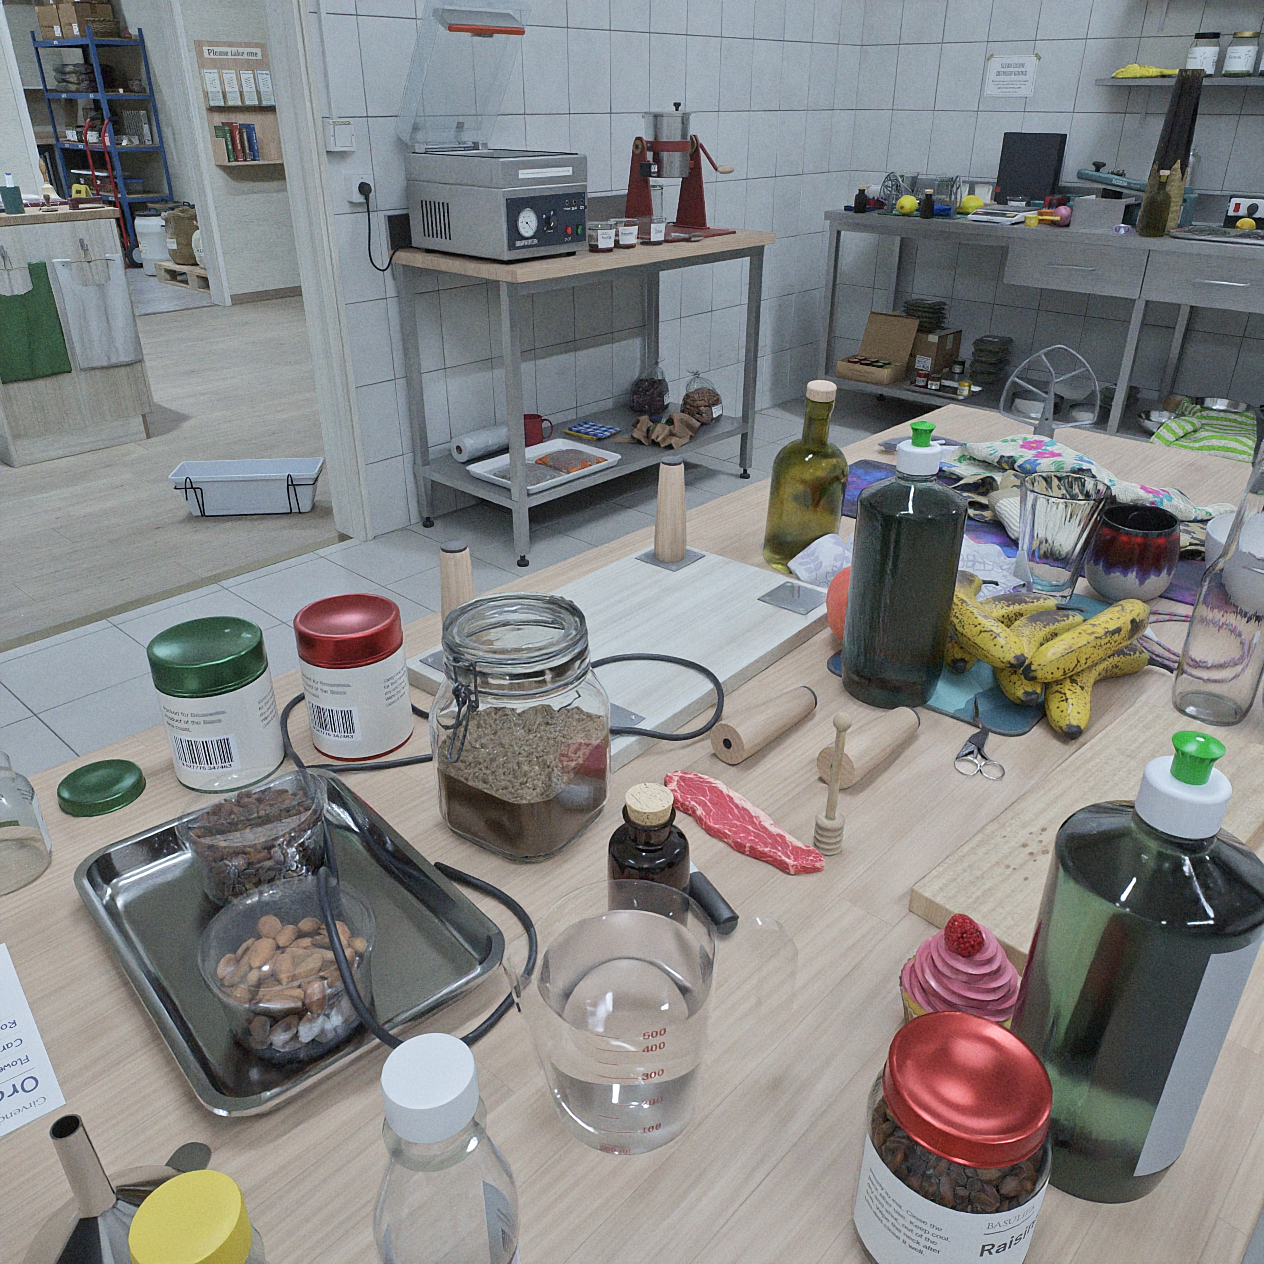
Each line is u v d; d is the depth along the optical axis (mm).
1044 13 4047
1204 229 3460
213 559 3313
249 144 6903
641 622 991
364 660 778
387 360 3300
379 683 793
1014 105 4236
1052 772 772
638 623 990
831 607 955
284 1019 550
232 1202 306
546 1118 532
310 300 3160
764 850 706
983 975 549
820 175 4661
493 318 3558
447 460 3514
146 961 623
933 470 805
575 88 3505
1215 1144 520
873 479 1406
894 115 4586
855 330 5078
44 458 4179
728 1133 525
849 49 4528
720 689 875
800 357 5003
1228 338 3998
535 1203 491
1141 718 839
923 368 4616
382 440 3382
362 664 779
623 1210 488
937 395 4277
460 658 642
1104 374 4354
